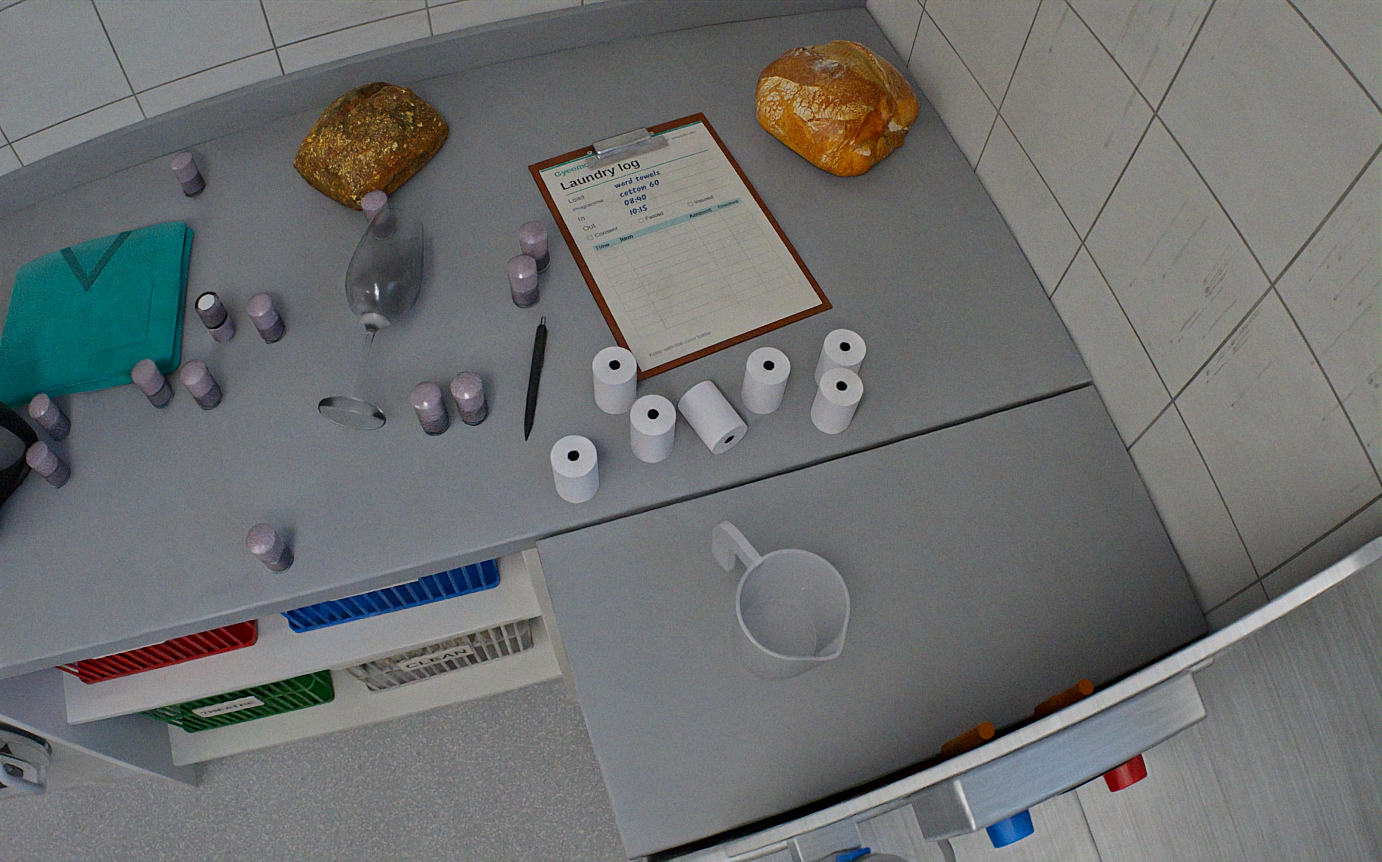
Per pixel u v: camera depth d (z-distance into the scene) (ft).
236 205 3.400
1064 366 3.257
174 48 3.160
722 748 2.595
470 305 3.227
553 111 3.683
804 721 2.642
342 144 3.233
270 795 5.073
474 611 4.130
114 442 2.901
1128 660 2.761
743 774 2.562
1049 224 3.284
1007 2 3.084
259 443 2.938
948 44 3.577
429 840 5.051
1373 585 1.961
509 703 5.475
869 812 2.463
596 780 5.296
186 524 2.788
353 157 3.235
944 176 3.643
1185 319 2.672
